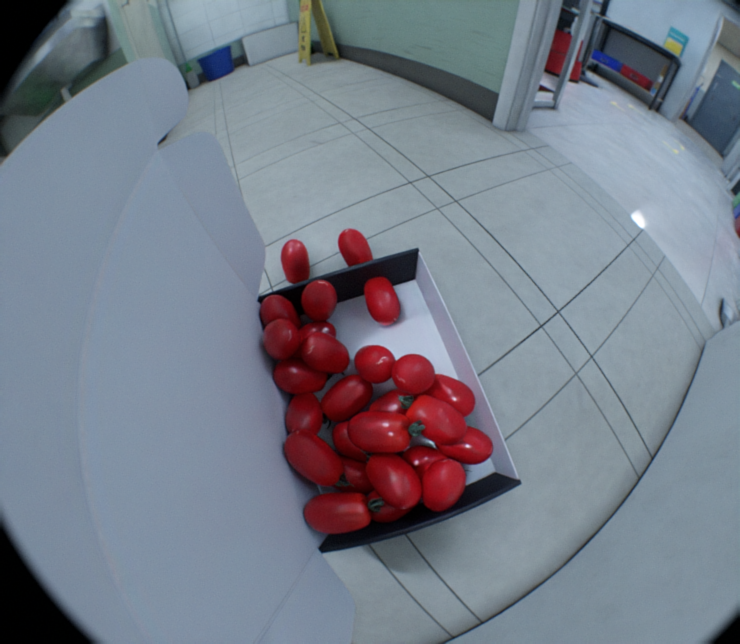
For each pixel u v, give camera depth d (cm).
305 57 110.5
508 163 59.6
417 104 75.5
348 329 39.1
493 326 39.8
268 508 15.8
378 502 22.8
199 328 16.0
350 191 52.7
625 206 56.5
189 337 14.3
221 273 22.3
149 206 11.0
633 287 44.0
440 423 26.1
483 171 57.2
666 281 45.4
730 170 112.2
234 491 12.7
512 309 41.1
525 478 29.8
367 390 31.2
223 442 14.3
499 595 21.4
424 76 81.0
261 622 6.3
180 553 5.5
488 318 40.3
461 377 34.5
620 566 14.6
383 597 21.9
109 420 5.6
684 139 137.1
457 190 53.3
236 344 22.3
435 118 70.0
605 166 65.9
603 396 34.4
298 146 62.4
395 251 45.6
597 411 33.4
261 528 13.2
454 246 46.3
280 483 20.2
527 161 61.0
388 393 31.8
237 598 6.5
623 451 30.0
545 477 29.6
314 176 55.4
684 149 112.4
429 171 56.2
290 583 11.8
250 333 27.0
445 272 43.9
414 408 27.1
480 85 64.5
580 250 47.4
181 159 14.2
